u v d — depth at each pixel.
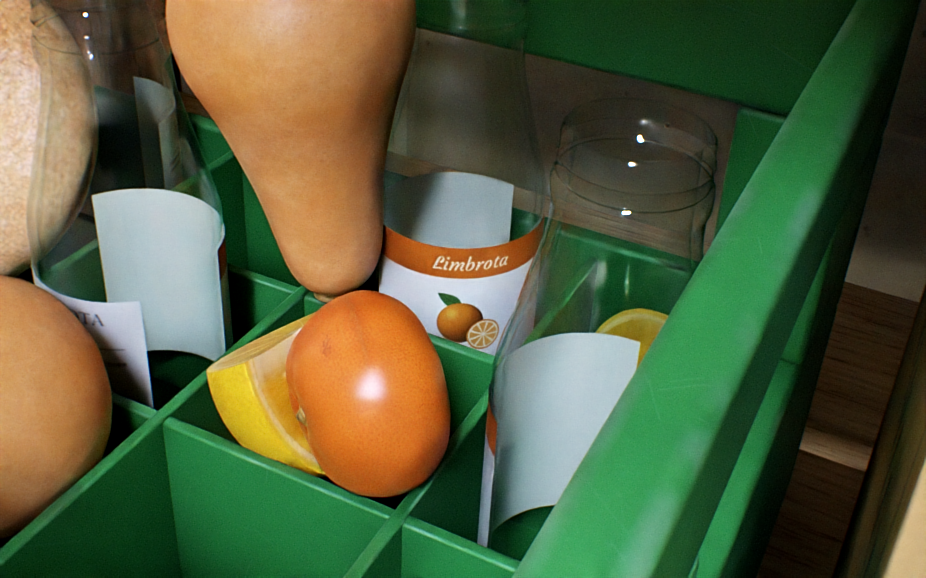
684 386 0.147
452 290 0.353
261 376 0.297
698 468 0.139
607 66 0.359
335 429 0.270
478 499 0.341
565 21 0.359
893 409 0.242
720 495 0.172
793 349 0.276
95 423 0.293
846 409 0.466
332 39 0.282
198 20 0.285
